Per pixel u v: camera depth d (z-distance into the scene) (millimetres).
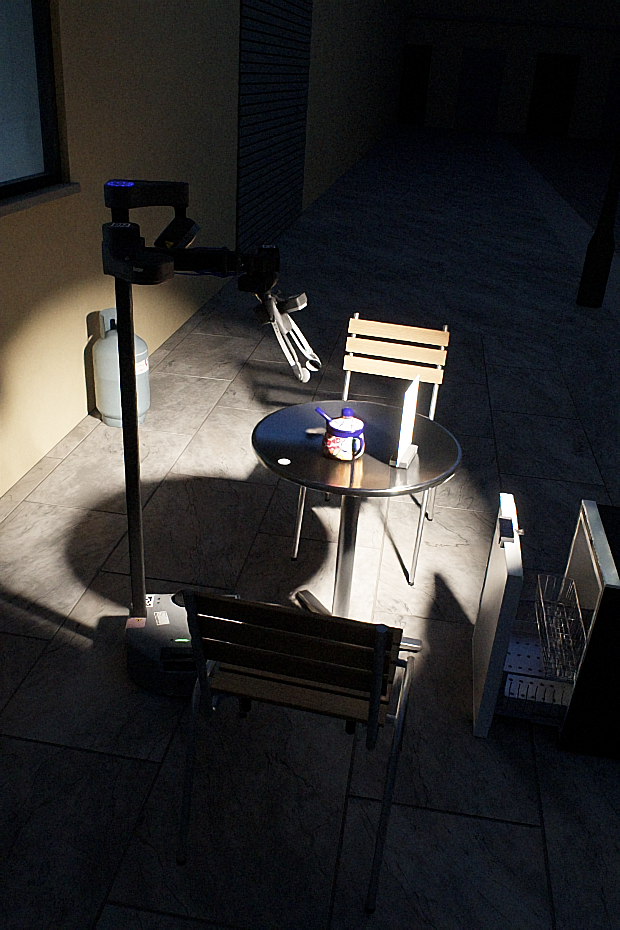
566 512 3435
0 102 3803
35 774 2028
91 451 3701
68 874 1783
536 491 3595
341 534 2360
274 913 1729
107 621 2599
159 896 1749
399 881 1816
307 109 9527
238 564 2939
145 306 4739
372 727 1545
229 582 2834
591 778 2119
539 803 2041
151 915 1708
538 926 1733
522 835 1946
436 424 2371
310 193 10572
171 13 4539
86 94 3593
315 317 5882
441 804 2018
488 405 4504
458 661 2521
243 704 1765
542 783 2096
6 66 3724
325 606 2740
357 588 2846
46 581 2775
